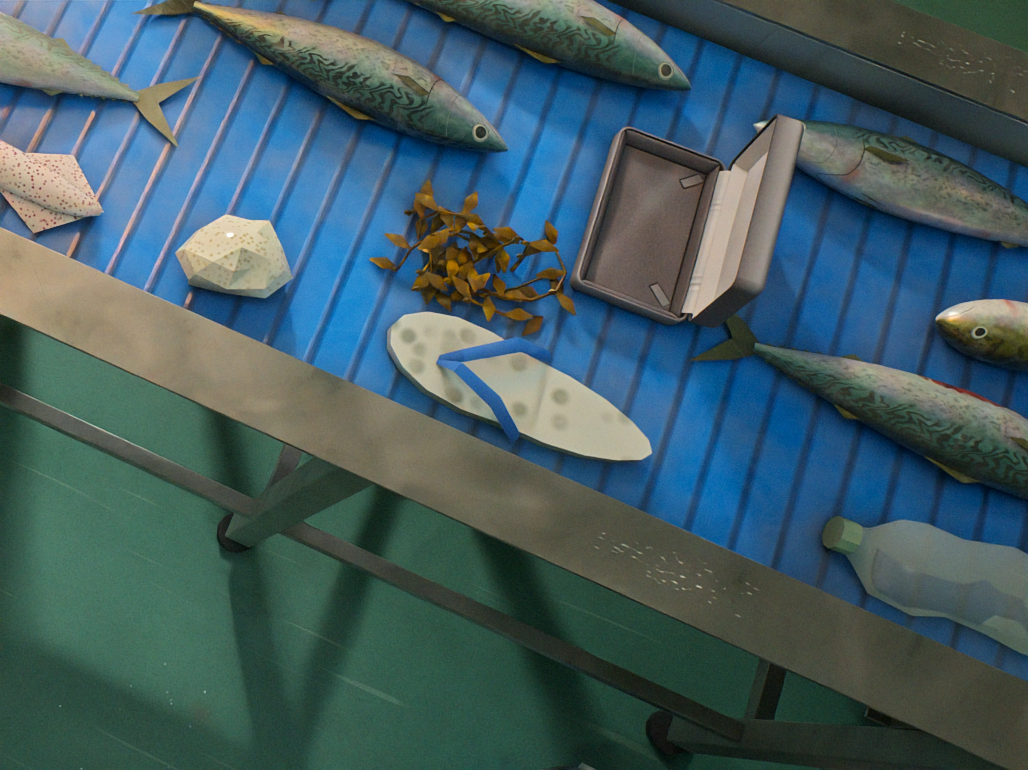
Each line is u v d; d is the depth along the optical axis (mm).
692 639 1767
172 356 1067
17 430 1842
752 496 1089
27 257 1093
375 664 1747
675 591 1013
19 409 1624
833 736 1352
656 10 1241
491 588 1784
